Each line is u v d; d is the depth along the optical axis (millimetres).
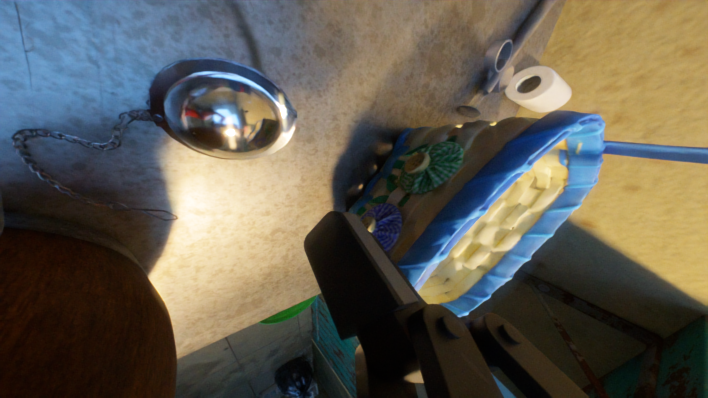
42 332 55
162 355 78
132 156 112
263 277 200
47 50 84
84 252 88
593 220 306
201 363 1284
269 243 185
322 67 141
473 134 133
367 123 181
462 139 136
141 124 108
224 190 144
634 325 304
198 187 135
